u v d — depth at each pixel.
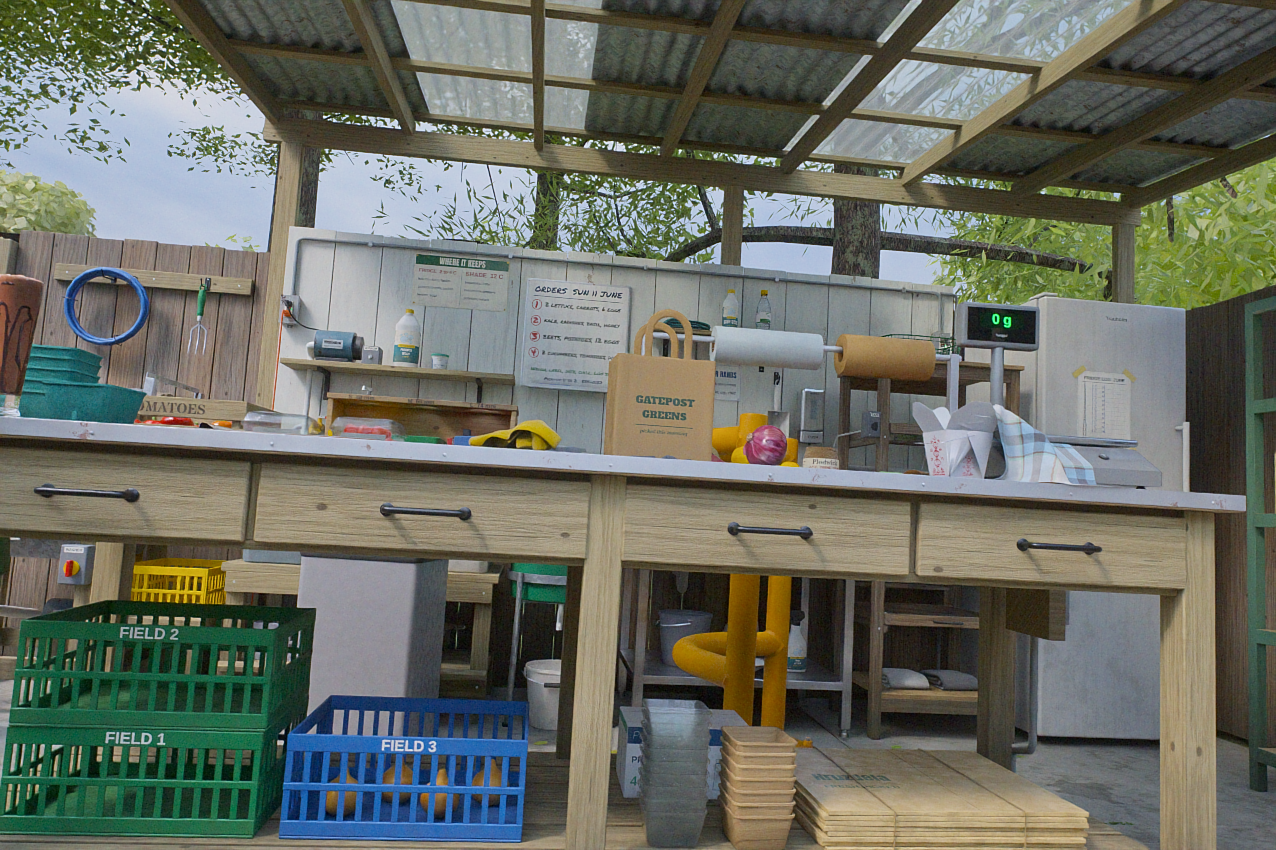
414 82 3.546
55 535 1.321
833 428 3.919
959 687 3.352
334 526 1.349
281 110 3.805
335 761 1.878
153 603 1.717
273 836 1.446
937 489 1.435
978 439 1.519
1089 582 1.479
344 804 1.513
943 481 1.438
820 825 1.534
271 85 3.671
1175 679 1.508
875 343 2.176
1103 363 3.387
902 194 4.074
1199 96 2.997
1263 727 2.833
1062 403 3.353
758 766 1.495
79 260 3.700
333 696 1.742
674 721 1.813
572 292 3.829
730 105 3.457
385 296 3.747
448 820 1.468
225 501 1.334
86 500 1.311
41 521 1.302
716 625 3.798
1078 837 1.587
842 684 3.214
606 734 1.372
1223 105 3.238
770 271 3.951
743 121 3.721
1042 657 3.255
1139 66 2.949
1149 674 3.295
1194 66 2.958
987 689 2.118
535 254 3.836
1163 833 1.512
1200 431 3.771
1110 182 4.212
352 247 3.749
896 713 3.666
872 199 4.058
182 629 1.446
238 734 1.442
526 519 1.382
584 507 1.394
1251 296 3.545
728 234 3.961
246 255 3.780
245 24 3.113
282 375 3.669
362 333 3.722
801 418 3.816
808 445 3.852
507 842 1.476
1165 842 1.506
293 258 3.717
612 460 1.379
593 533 1.397
